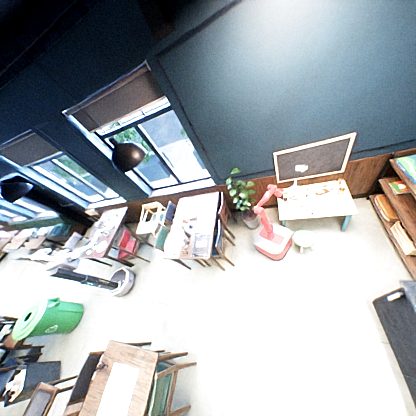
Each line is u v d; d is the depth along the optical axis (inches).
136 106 77.20
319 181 94.76
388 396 63.02
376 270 80.97
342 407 65.20
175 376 76.75
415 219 72.03
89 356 79.79
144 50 58.49
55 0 52.55
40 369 111.71
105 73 66.00
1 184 93.30
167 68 61.39
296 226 106.83
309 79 58.50
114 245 170.66
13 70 70.97
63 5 53.02
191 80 63.21
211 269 114.04
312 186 95.25
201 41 54.49
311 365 72.81
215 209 103.17
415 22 47.55
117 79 72.26
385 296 62.20
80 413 72.23
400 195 78.72
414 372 54.98
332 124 69.26
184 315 104.42
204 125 76.99
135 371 71.58
